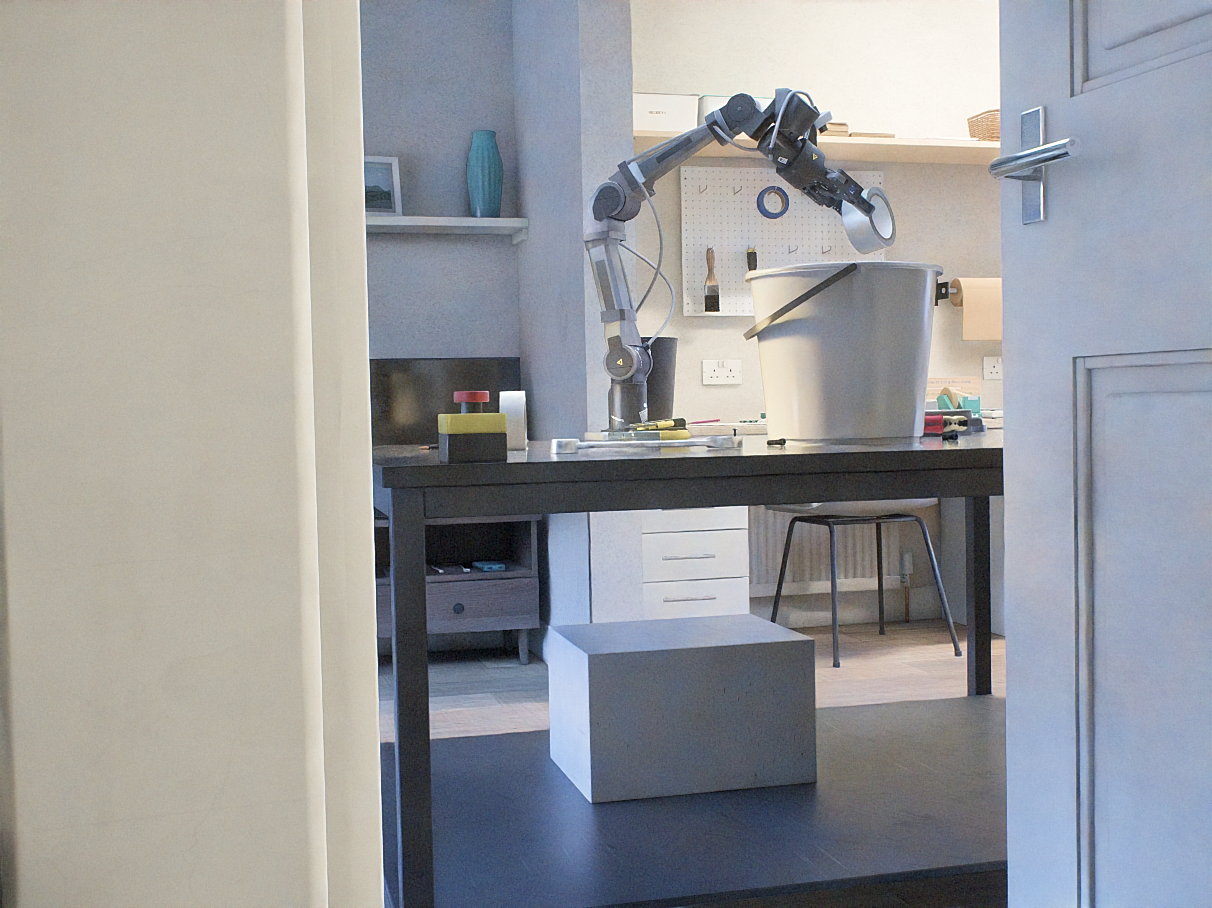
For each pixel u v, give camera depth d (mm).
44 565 257
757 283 1946
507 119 4649
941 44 5059
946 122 5074
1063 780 1328
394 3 4540
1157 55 1196
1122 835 1259
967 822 1878
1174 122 1164
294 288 267
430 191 4589
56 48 255
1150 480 1210
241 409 265
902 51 5019
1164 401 1191
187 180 261
